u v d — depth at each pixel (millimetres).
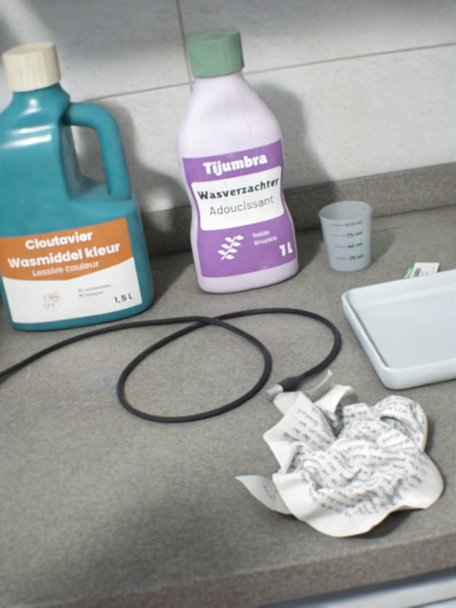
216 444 858
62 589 714
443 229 1190
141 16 1136
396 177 1231
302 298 1080
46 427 918
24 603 704
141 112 1179
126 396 949
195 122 1043
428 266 1094
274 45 1165
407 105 1209
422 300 1031
